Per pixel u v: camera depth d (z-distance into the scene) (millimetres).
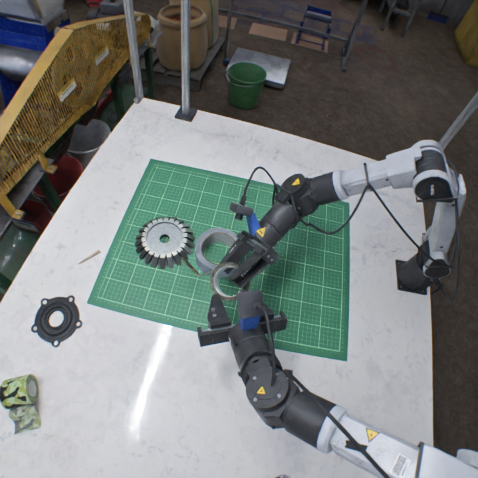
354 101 2673
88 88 1220
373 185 551
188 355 644
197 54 2280
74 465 507
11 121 879
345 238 845
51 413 545
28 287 669
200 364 638
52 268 701
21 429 522
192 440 558
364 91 2792
